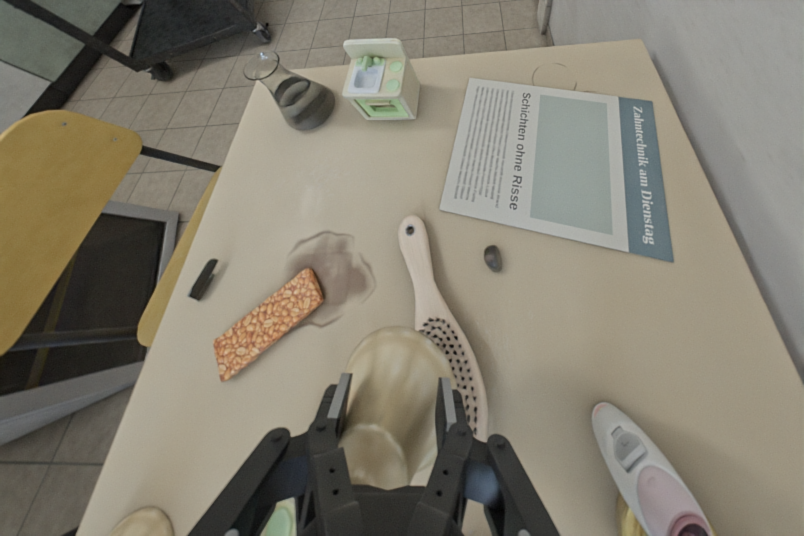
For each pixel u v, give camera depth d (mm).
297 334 361
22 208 513
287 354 352
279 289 388
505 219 399
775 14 333
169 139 1408
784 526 254
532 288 360
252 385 341
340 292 379
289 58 1599
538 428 299
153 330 627
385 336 216
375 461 159
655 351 319
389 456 161
